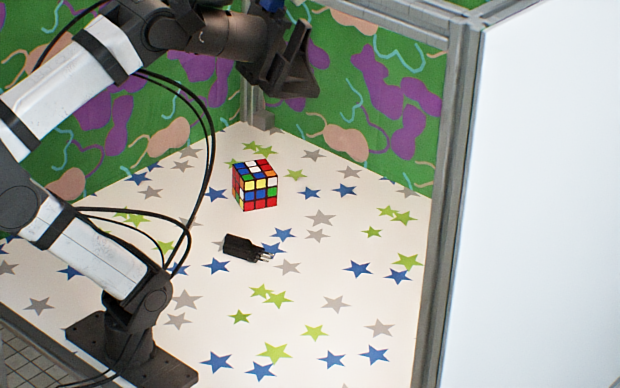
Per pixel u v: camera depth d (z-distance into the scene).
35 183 1.377
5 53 1.674
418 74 1.872
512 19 0.966
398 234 1.867
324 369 1.588
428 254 1.079
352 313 1.694
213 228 1.860
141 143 1.974
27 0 1.667
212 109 2.082
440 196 1.042
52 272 1.744
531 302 1.232
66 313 1.664
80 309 1.673
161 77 1.450
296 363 1.597
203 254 1.800
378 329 1.665
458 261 1.059
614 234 1.353
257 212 1.903
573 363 1.417
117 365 1.555
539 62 1.032
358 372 1.586
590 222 1.277
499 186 1.064
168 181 1.971
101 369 1.567
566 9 1.035
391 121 1.950
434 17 0.969
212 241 1.830
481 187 1.037
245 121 2.149
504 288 1.162
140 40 1.323
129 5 1.335
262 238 1.842
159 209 1.899
